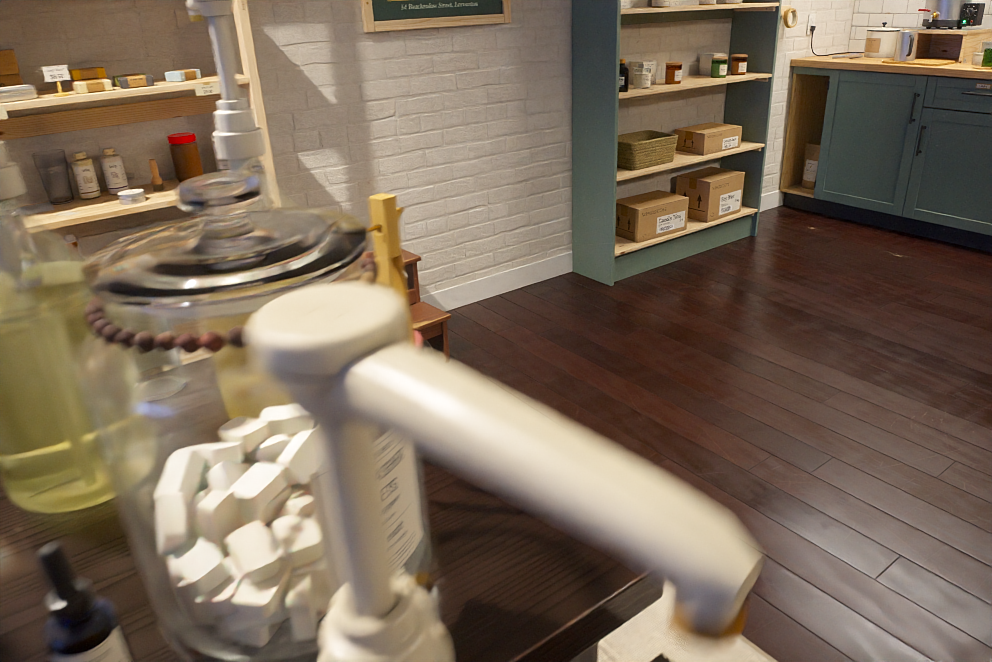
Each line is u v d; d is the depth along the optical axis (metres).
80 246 2.067
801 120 4.401
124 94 1.942
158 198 2.128
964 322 2.927
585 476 0.123
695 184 3.747
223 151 0.632
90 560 0.565
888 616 1.579
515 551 0.560
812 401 2.418
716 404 2.426
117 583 0.541
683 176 3.795
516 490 0.133
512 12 2.954
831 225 4.172
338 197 2.754
